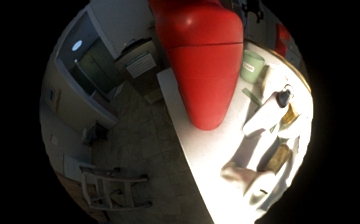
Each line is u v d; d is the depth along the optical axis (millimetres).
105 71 2274
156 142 1002
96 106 1023
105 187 278
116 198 494
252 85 189
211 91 74
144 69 636
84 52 1057
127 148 1067
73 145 709
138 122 1303
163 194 569
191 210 363
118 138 1245
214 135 161
